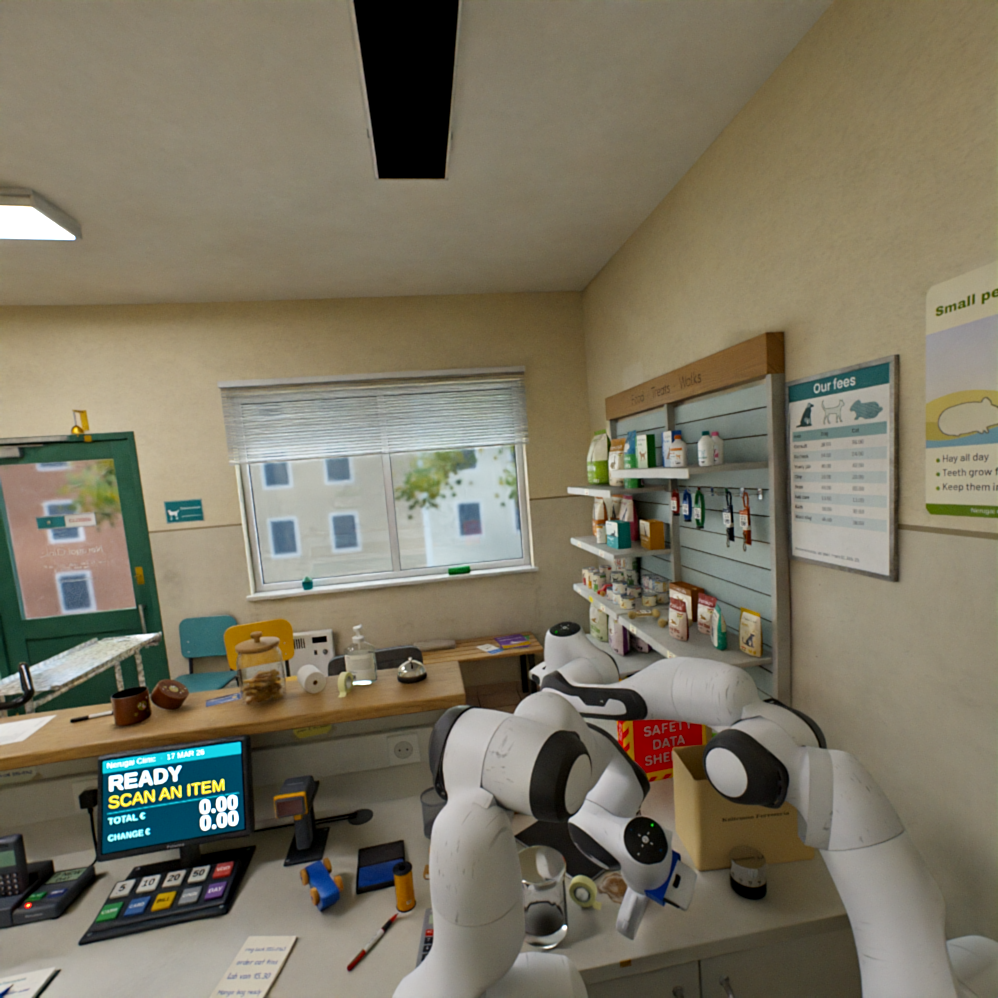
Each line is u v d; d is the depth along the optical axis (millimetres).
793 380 1826
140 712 1397
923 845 1510
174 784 1276
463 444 3896
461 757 673
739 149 2020
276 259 2989
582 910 1110
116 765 1266
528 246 3081
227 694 1549
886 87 1421
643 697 952
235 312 3609
